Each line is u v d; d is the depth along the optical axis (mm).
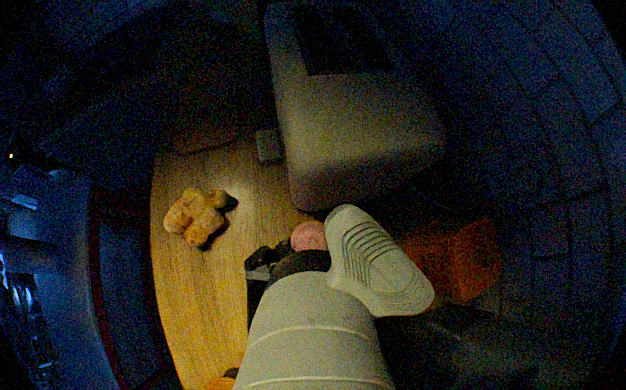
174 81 380
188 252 296
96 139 532
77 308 208
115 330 874
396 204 343
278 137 178
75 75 393
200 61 399
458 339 180
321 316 79
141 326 936
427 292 104
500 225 253
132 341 882
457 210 325
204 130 338
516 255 214
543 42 91
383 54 190
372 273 102
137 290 1006
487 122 254
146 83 406
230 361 254
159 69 390
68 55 363
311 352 57
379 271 102
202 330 264
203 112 348
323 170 154
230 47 416
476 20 189
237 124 346
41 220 234
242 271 297
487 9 153
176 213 272
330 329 71
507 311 212
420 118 165
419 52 377
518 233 213
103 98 367
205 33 433
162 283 276
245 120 362
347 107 160
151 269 1062
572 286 93
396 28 427
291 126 157
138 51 409
